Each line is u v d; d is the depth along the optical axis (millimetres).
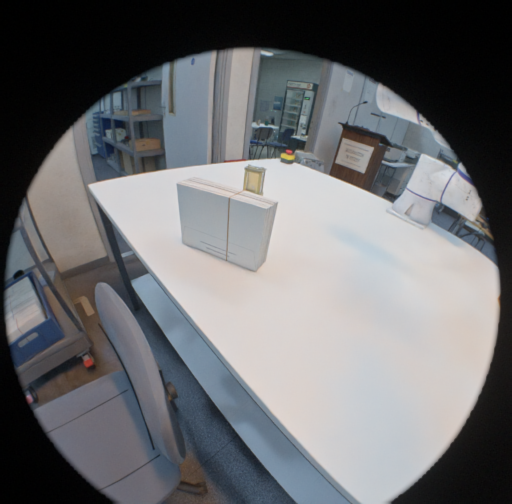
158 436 289
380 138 2115
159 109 2414
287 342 405
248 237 484
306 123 5064
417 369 391
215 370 961
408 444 291
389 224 895
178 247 579
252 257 514
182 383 1124
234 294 478
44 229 1240
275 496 815
